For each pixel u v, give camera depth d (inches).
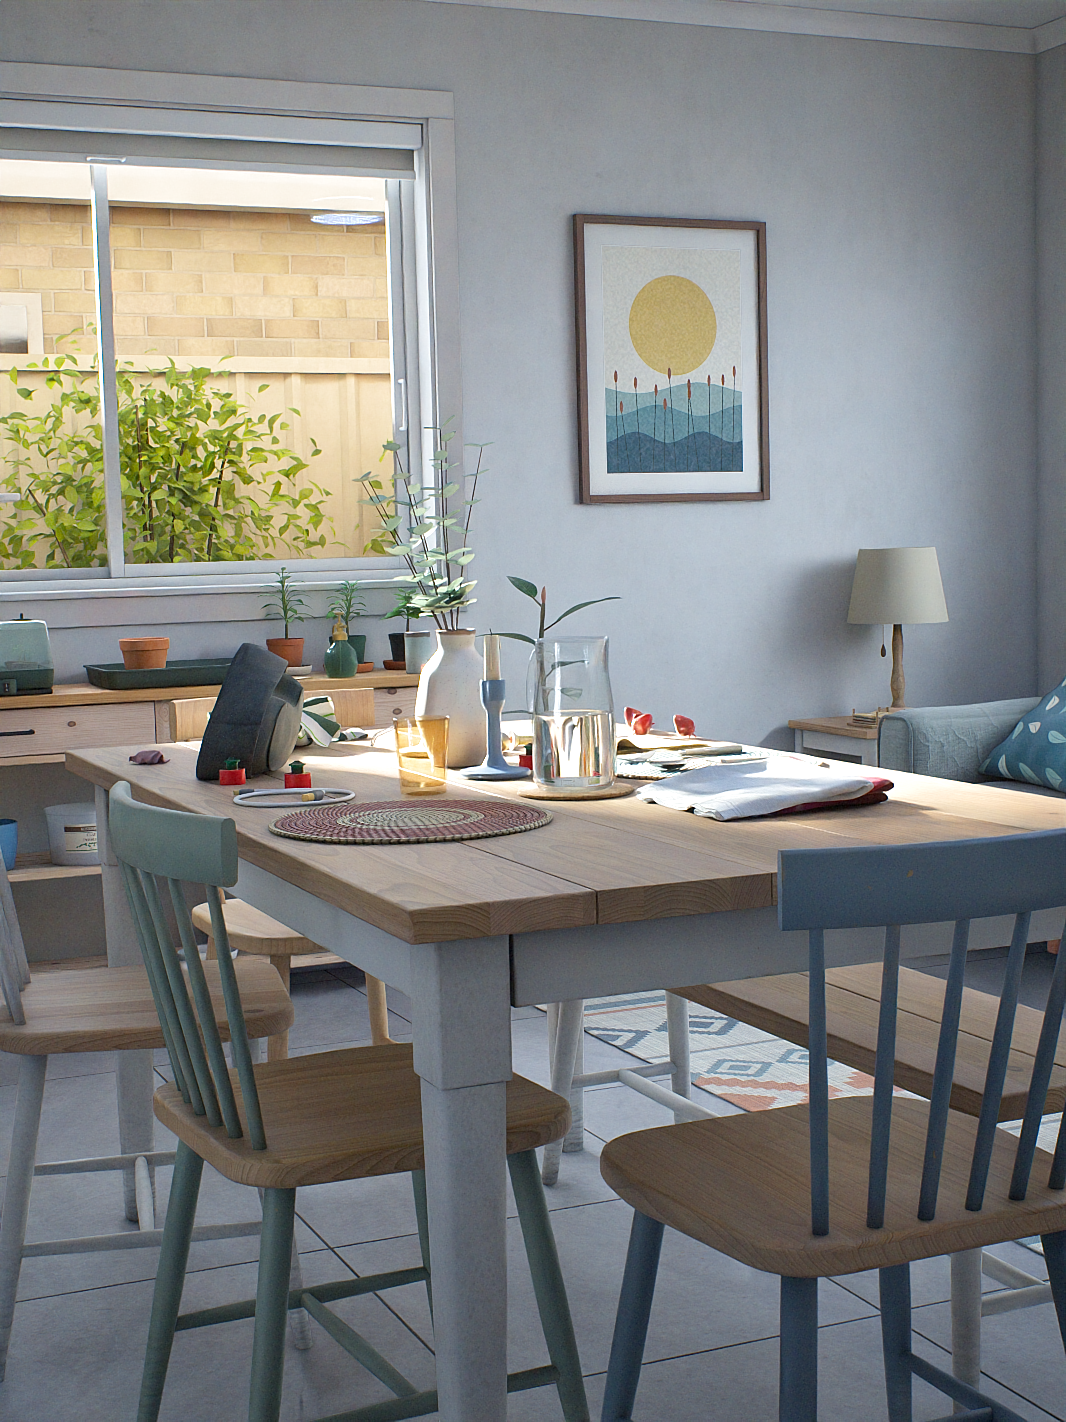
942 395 224.09
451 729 109.76
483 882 73.79
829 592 220.07
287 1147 81.68
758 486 215.06
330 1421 81.78
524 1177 86.01
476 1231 72.41
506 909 70.19
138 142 188.66
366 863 78.82
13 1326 109.85
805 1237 69.77
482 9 199.34
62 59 183.58
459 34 198.57
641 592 210.92
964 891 67.41
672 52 207.92
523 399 204.05
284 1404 99.03
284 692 112.83
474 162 200.15
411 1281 98.22
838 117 216.29
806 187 215.34
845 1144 80.18
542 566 206.20
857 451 220.21
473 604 203.47
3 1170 137.50
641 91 206.84
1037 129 226.24
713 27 209.59
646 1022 173.65
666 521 211.50
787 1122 83.36
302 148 194.96
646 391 208.97
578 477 207.10
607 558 209.07
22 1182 102.97
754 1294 111.72
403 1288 113.96
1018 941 69.10
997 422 227.28
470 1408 72.98
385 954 76.85
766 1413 96.63
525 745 109.17
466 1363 72.76
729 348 212.49
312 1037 172.20
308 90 192.43
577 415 206.43
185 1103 88.50
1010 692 230.64
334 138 194.43
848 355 218.89
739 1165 77.87
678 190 209.32
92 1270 118.05
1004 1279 95.04
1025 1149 72.52
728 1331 106.65
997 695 229.95
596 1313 109.58
